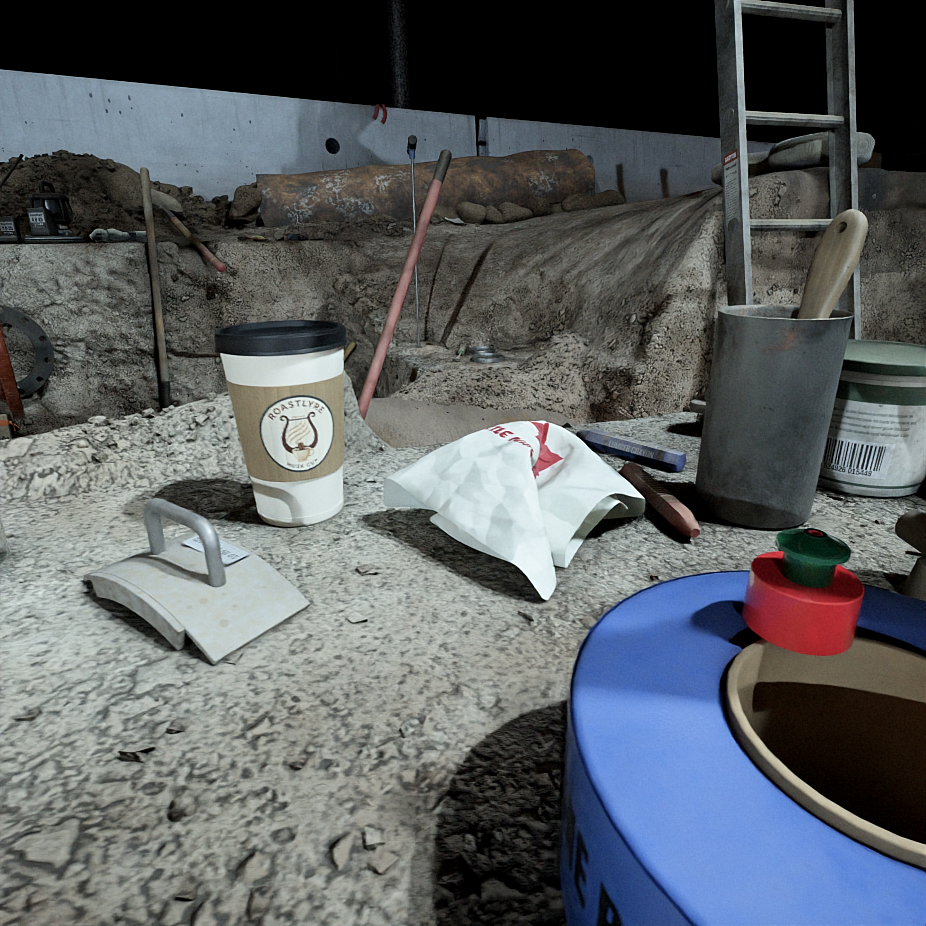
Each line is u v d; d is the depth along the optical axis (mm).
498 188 3950
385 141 4853
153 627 339
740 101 1675
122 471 536
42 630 337
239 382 413
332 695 287
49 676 302
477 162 3977
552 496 419
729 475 441
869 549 413
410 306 2743
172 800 229
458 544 428
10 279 2556
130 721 273
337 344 424
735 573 248
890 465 480
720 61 1719
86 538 441
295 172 4546
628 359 1847
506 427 448
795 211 1869
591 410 1946
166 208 3581
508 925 191
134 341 2781
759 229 1757
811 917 123
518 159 4068
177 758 253
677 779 154
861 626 213
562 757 251
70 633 335
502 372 2072
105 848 212
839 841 138
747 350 410
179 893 198
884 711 204
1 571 399
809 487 434
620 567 395
